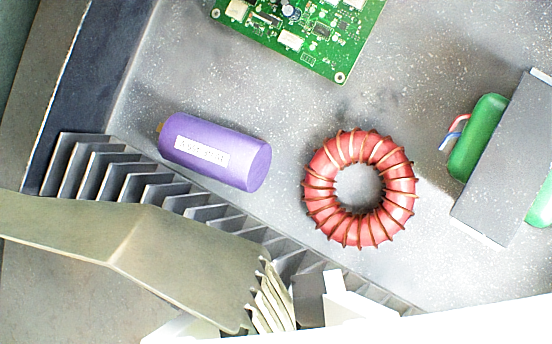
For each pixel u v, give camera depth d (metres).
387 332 0.131
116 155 0.393
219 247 0.184
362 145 0.350
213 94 0.406
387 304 0.364
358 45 0.367
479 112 0.297
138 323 0.435
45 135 0.380
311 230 0.385
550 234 0.335
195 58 0.410
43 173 0.395
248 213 0.395
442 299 0.358
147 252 0.166
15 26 0.455
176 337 0.155
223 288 0.166
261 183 0.390
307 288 0.174
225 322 0.153
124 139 0.431
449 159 0.306
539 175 0.277
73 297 0.456
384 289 0.367
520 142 0.280
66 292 0.458
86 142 0.385
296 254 0.363
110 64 0.406
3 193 0.181
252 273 0.178
